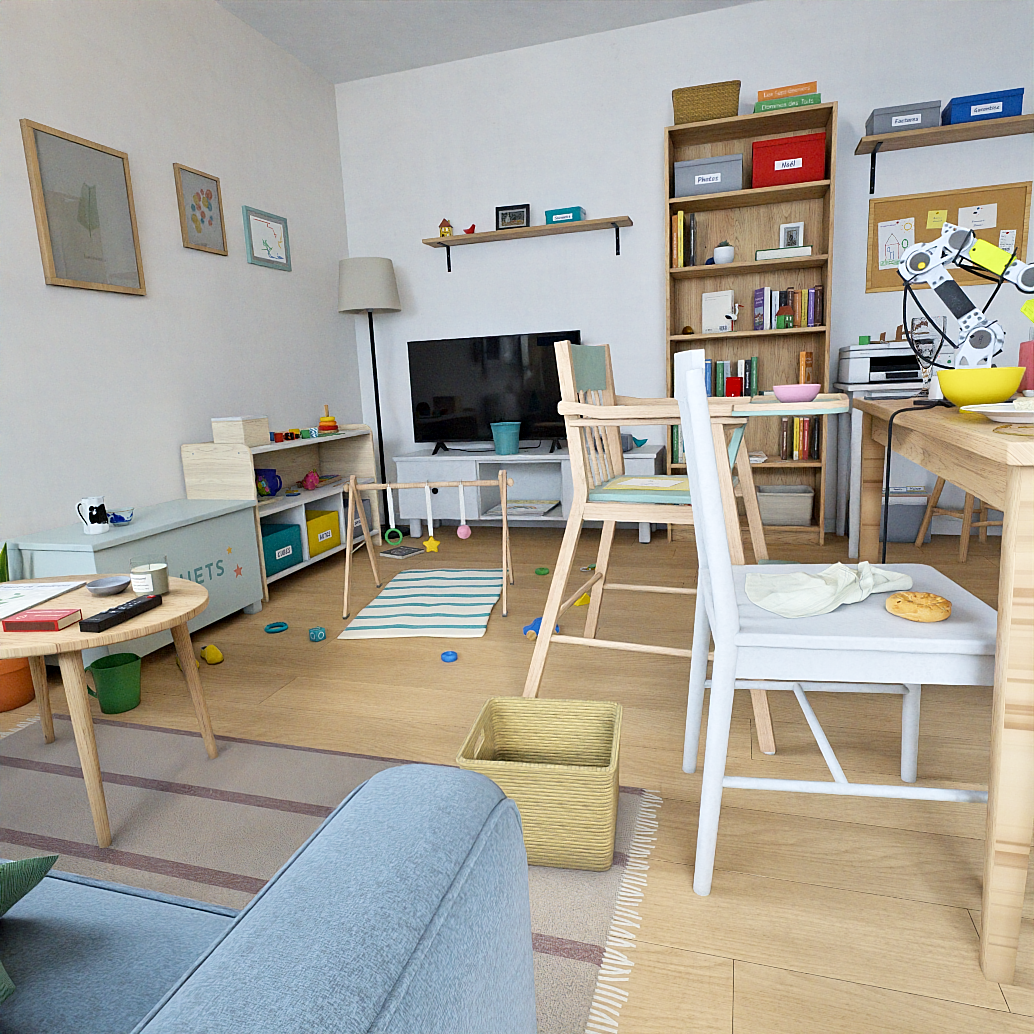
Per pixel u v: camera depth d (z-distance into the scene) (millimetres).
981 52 3081
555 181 3714
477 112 3767
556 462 3967
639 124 3542
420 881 373
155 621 1368
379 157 3974
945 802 1387
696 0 3257
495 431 3669
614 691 1939
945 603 1090
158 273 2789
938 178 3213
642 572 3070
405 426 4236
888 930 1083
